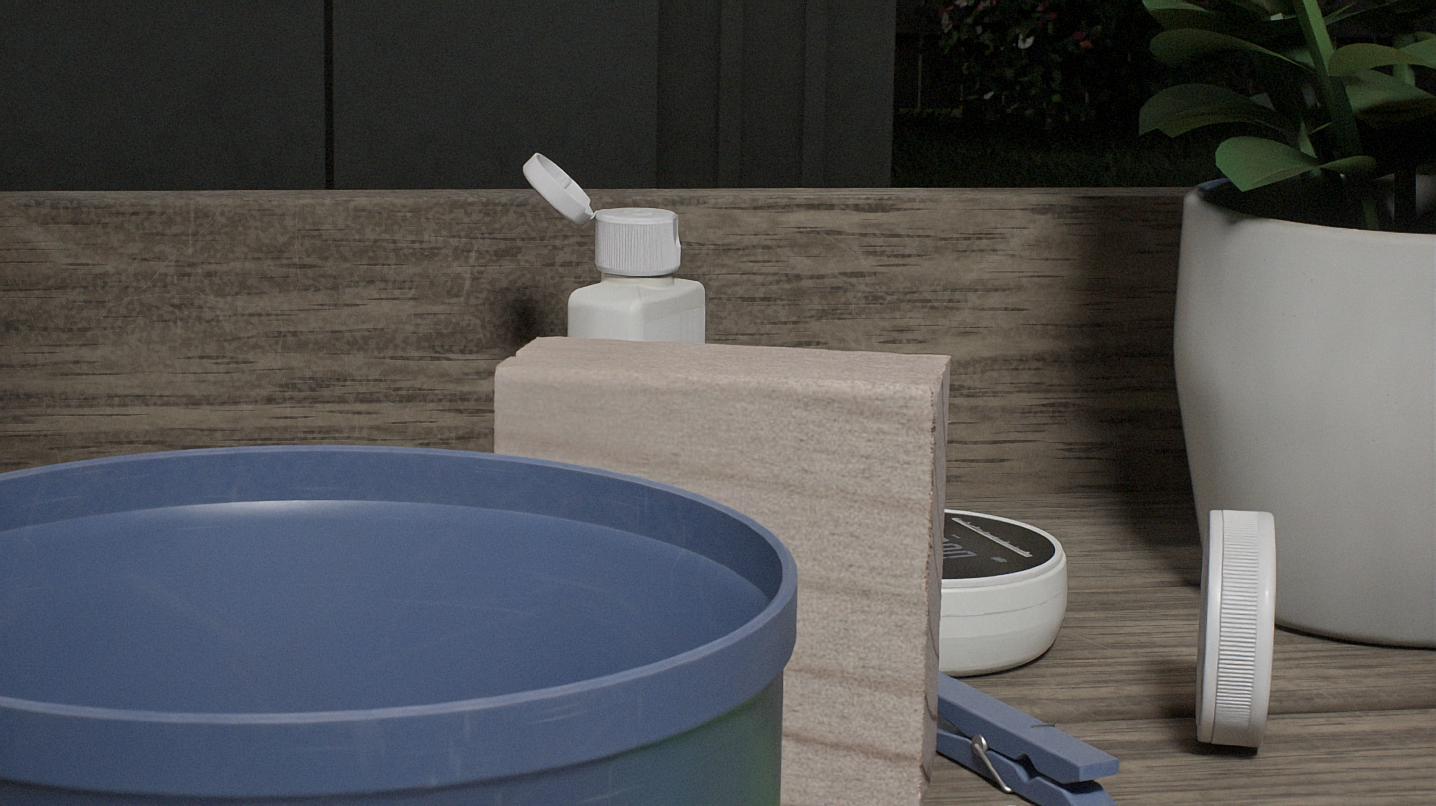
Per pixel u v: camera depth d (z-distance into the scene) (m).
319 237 0.808
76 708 0.400
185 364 0.810
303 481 0.563
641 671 0.423
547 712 0.411
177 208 0.800
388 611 0.567
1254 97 0.778
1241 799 0.594
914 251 0.837
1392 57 0.659
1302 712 0.659
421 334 0.819
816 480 0.568
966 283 0.842
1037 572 0.672
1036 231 0.842
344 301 0.813
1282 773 0.610
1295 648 0.700
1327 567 0.697
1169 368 0.858
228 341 0.810
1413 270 0.668
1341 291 0.675
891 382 0.564
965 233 0.839
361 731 0.400
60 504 0.544
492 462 0.558
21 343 0.801
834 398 0.564
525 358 0.584
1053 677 0.673
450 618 0.565
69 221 0.796
